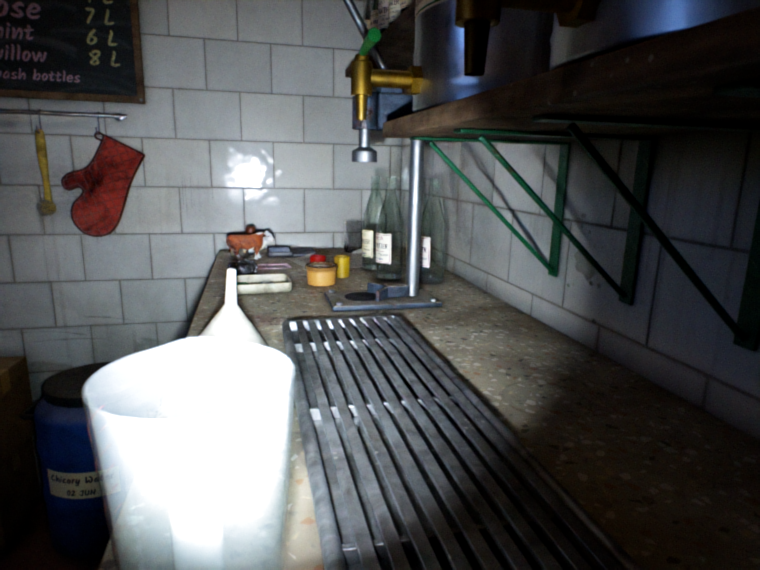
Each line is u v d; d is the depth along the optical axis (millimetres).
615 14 313
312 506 419
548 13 559
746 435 549
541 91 380
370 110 948
